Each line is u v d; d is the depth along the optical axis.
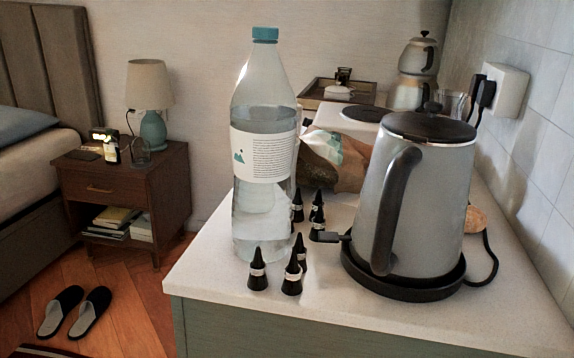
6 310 1.599
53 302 1.614
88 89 1.864
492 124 0.864
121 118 1.984
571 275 0.495
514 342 0.457
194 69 1.805
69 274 1.817
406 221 0.482
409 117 0.497
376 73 1.661
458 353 0.489
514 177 0.709
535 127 0.650
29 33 1.795
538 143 0.632
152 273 1.856
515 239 0.661
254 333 0.542
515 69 0.749
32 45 1.816
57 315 1.568
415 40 1.204
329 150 0.780
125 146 1.839
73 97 1.883
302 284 0.532
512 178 0.718
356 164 0.780
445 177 0.459
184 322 0.562
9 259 1.582
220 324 0.547
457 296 0.524
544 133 0.616
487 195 0.810
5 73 1.902
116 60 1.858
